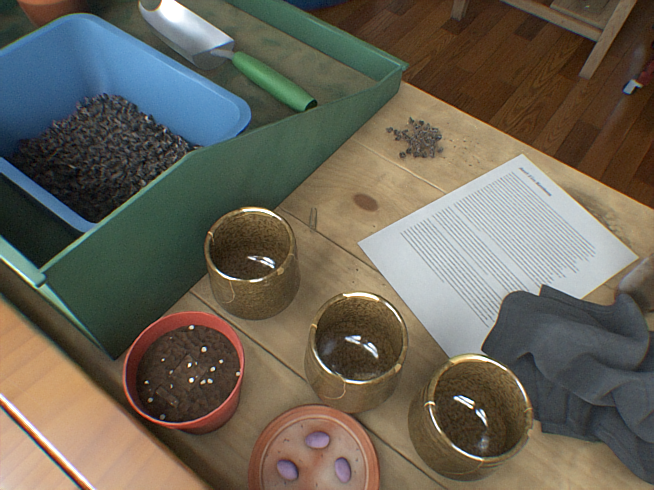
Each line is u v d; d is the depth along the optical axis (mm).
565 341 421
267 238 459
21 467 316
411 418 379
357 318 423
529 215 541
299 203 535
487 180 565
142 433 331
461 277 495
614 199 560
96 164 515
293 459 393
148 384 363
